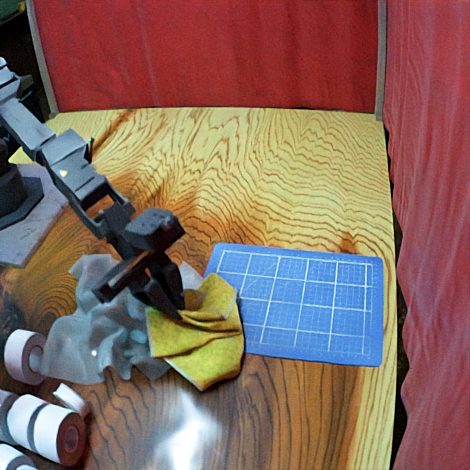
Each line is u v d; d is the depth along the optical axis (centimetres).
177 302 58.3
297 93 114.9
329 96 112.6
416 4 53.6
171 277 56.3
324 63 106.2
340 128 106.7
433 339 41.9
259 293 68.9
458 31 34.9
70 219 89.0
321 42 102.3
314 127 108.0
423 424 36.8
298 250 75.3
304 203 85.2
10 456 41.6
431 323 42.5
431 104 47.8
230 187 91.5
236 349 59.2
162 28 109.1
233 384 57.4
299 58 107.9
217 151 103.1
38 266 78.8
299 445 49.5
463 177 37.2
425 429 35.4
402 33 67.9
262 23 102.8
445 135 44.8
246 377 58.0
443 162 46.2
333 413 52.4
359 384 55.1
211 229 82.0
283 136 105.7
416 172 56.9
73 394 51.8
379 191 86.0
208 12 103.2
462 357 29.4
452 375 31.1
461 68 33.7
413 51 59.9
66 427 46.9
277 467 47.5
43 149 53.6
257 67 111.6
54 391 57.8
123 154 107.1
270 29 103.2
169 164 100.9
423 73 56.8
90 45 116.2
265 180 92.2
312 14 97.6
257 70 112.2
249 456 49.1
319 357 59.0
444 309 38.9
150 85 123.3
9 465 40.4
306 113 114.3
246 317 65.6
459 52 33.7
